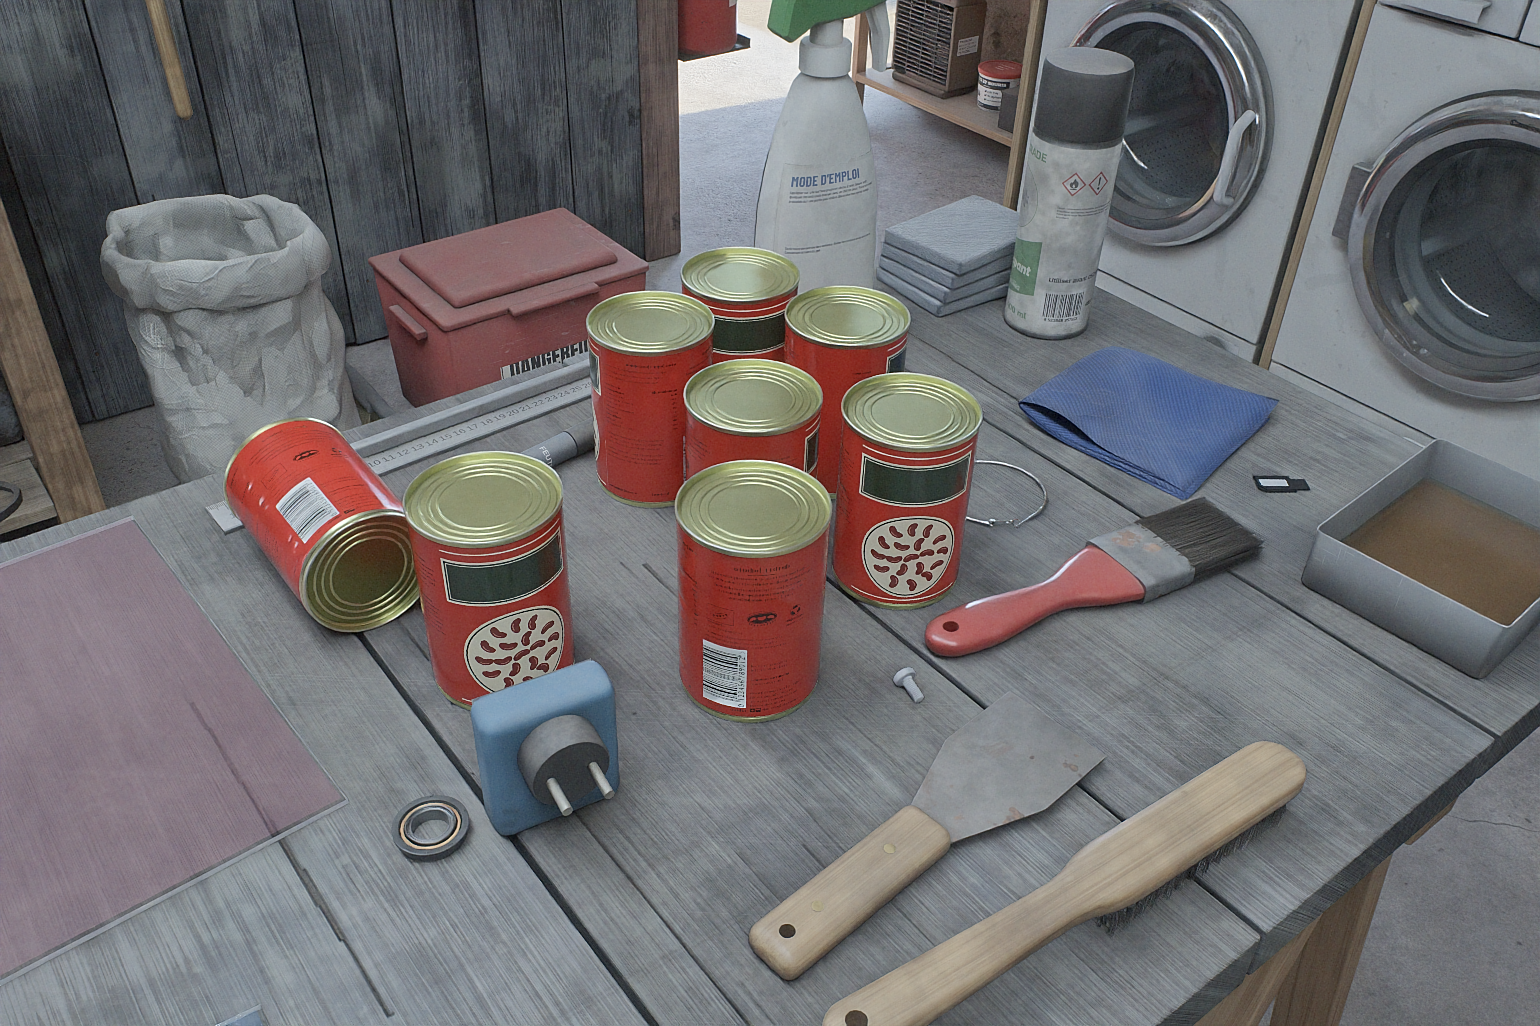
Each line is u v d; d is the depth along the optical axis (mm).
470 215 2493
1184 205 2330
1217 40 2147
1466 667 696
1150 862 548
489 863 582
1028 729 646
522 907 564
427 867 579
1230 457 862
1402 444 881
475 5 2295
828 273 927
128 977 532
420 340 2145
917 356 958
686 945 551
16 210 2007
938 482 679
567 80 2481
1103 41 2338
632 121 2616
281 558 676
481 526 605
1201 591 749
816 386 710
